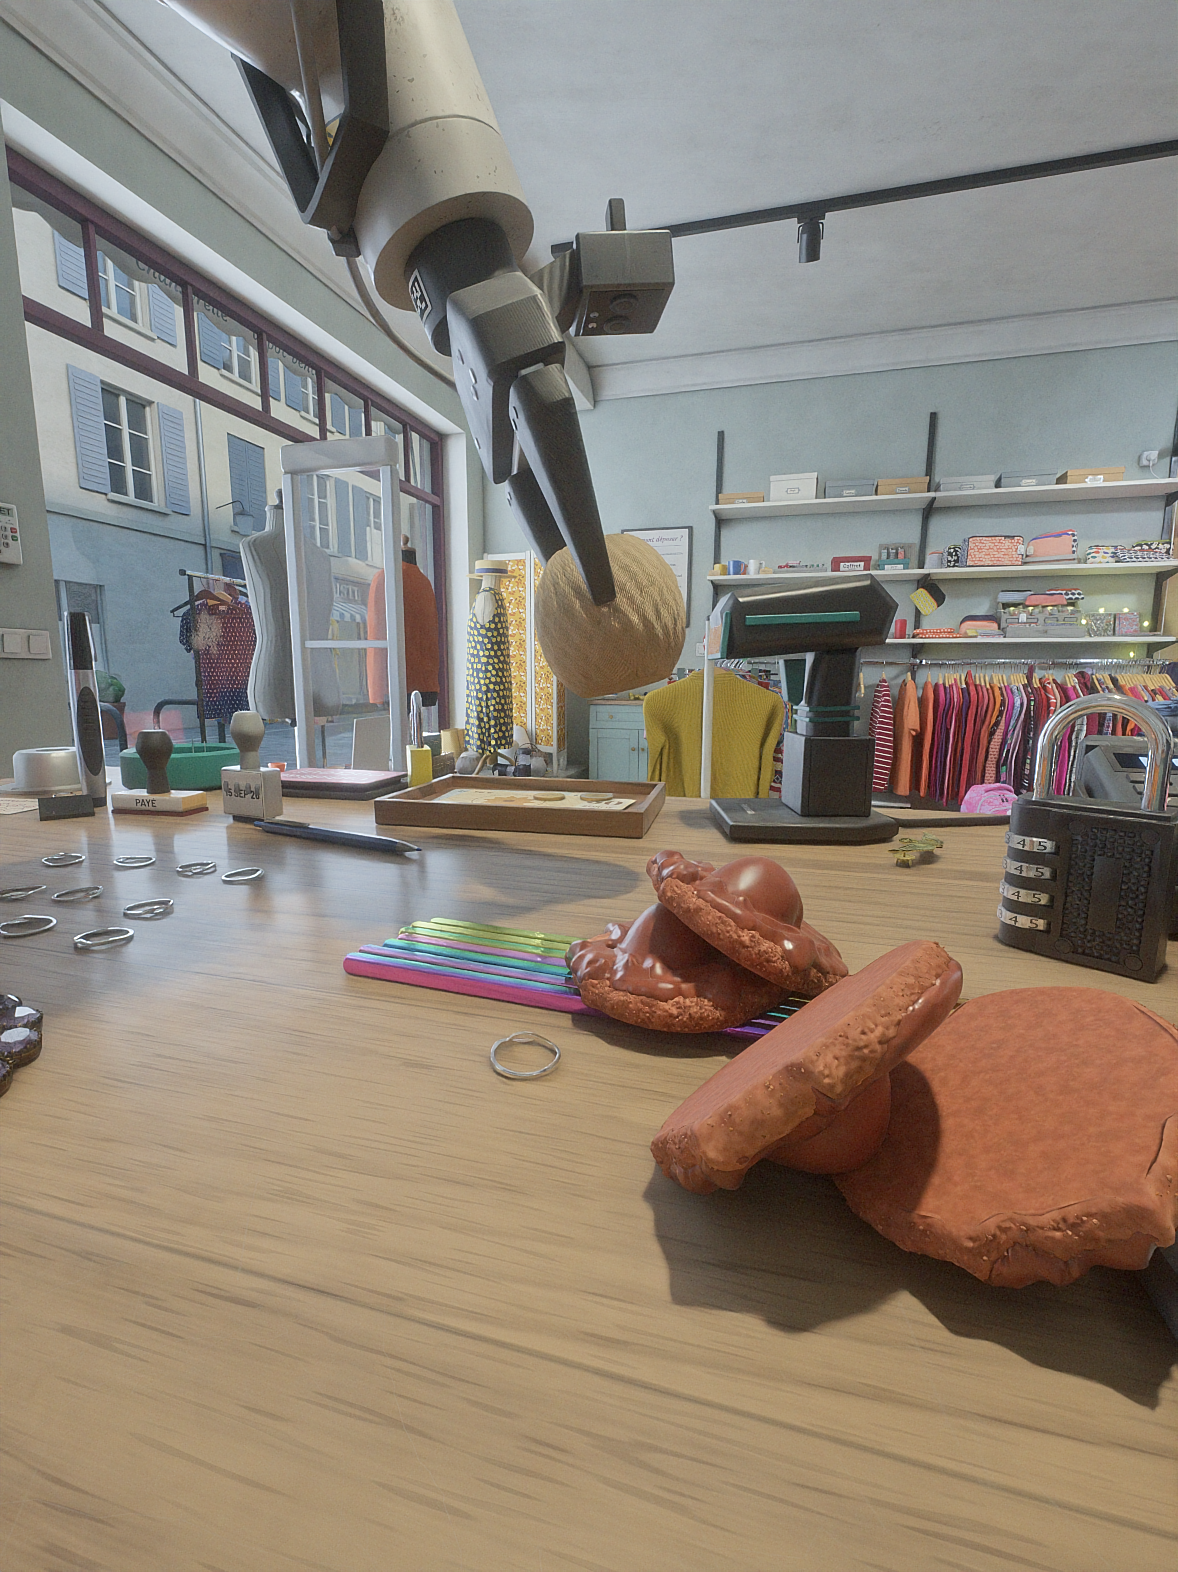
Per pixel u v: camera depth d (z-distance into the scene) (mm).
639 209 2903
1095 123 2439
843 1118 132
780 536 4369
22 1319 117
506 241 304
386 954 254
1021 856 274
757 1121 119
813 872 384
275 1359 111
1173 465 3763
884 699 3866
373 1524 89
